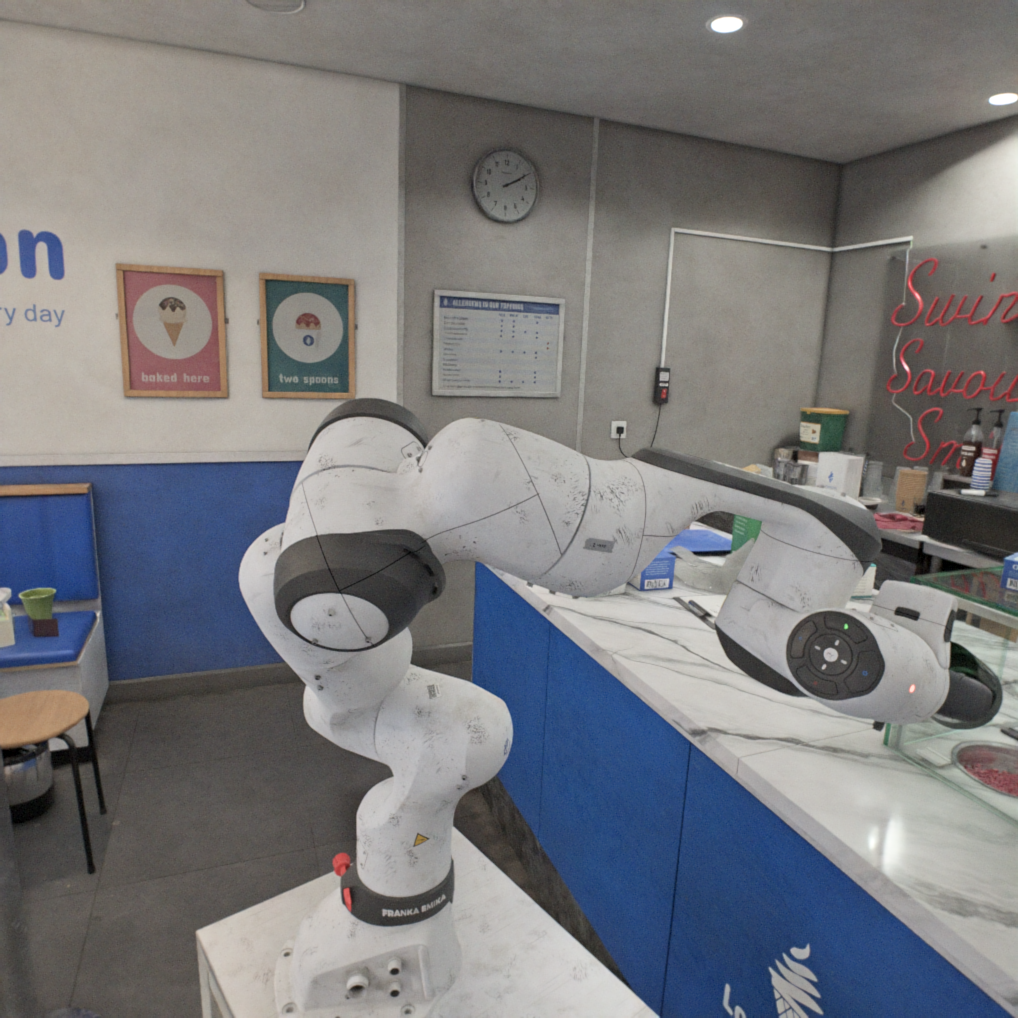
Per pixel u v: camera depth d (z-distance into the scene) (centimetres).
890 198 350.0
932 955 83.0
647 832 143.2
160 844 214.3
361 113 286.5
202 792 240.7
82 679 246.6
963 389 314.9
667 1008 138.4
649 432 366.9
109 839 215.2
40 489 263.8
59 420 270.0
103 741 268.7
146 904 190.6
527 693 201.4
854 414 377.2
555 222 325.7
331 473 52.1
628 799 150.0
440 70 274.5
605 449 359.6
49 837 214.6
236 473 297.6
